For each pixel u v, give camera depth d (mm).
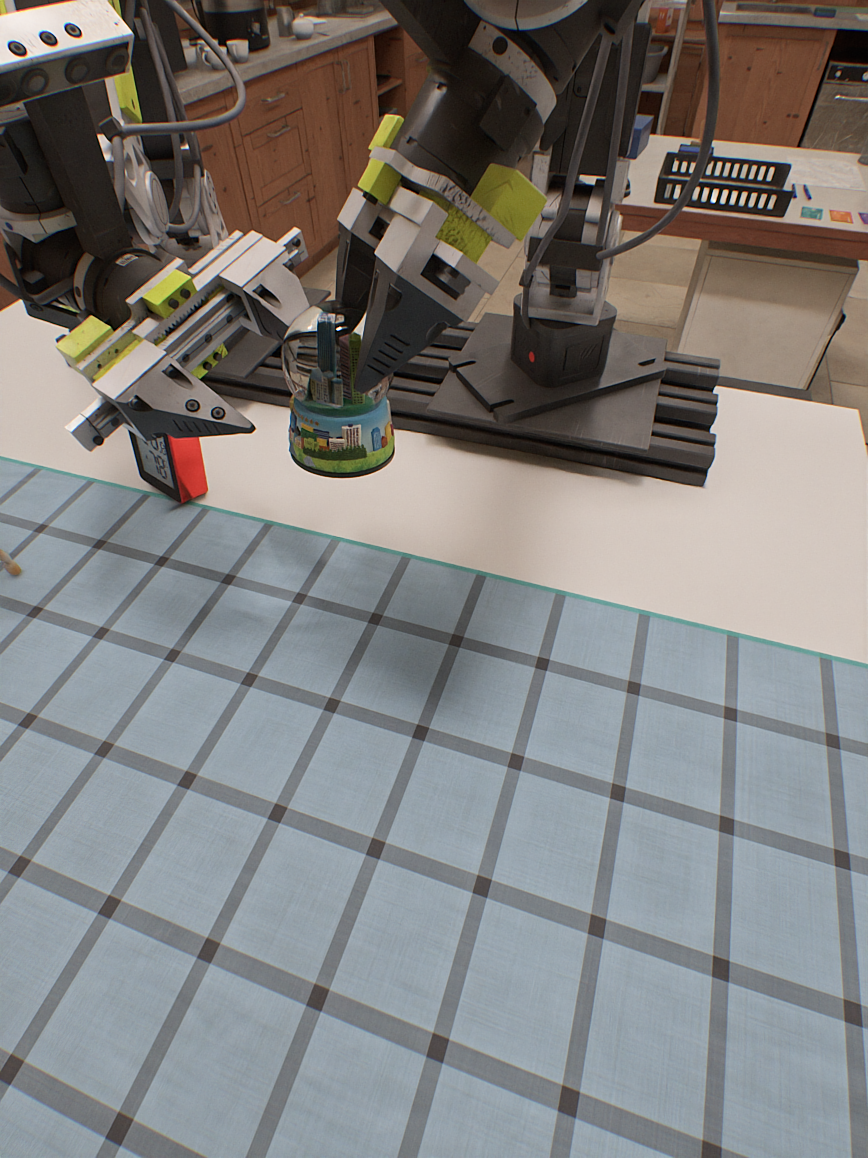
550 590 527
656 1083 309
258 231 2562
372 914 364
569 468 636
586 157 495
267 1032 326
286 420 700
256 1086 310
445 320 275
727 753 427
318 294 811
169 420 356
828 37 3040
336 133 2938
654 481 620
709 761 423
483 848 388
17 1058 318
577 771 420
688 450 588
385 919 362
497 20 234
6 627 509
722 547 558
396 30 3291
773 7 3319
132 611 519
